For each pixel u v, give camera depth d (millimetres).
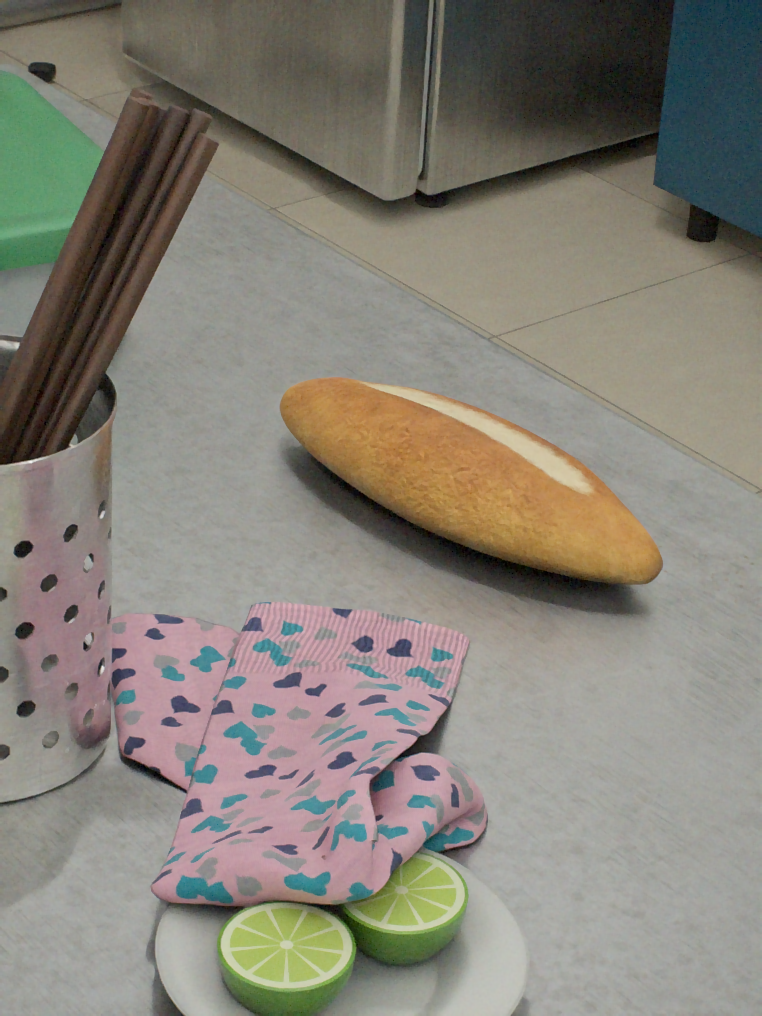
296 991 770
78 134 1223
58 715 876
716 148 2951
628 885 863
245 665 954
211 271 1253
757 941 842
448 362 1184
